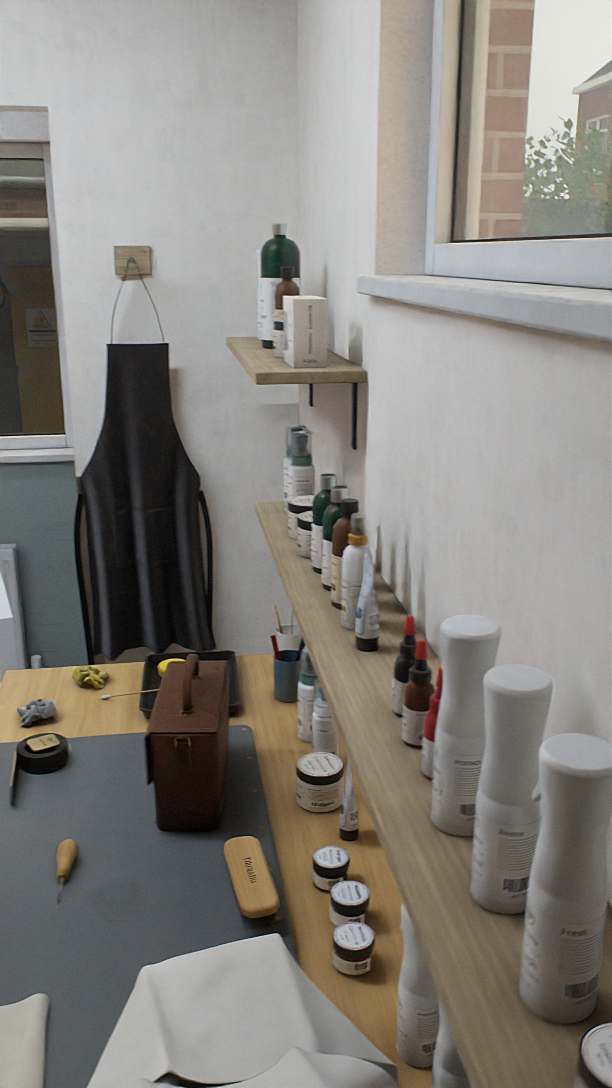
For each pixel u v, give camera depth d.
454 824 0.862
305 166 2.181
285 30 2.204
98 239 2.279
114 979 1.193
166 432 2.397
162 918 1.302
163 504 2.453
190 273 2.336
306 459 1.822
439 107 1.422
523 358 0.916
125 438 2.397
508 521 0.977
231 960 1.104
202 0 2.158
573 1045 0.636
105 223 2.271
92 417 2.406
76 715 1.905
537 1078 0.611
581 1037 0.643
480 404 1.047
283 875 1.414
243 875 1.323
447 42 1.395
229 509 2.536
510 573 0.979
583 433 0.792
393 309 1.419
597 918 0.632
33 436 3.611
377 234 1.513
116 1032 1.038
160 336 2.371
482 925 0.750
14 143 3.291
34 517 3.616
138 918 1.302
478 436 1.059
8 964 1.218
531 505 0.913
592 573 0.787
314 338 1.622
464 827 0.861
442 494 1.209
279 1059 0.990
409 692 1.004
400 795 0.930
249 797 1.592
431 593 1.283
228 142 2.258
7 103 2.161
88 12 2.130
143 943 1.255
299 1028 1.013
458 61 1.406
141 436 2.372
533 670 0.736
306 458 1.822
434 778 0.871
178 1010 1.054
